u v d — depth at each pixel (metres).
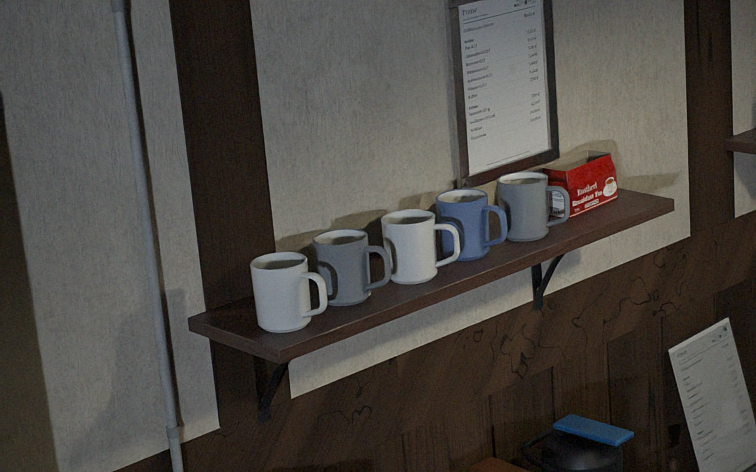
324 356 2.649
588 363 3.094
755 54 3.275
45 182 2.258
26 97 2.217
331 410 2.679
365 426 2.736
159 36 2.341
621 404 3.181
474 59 2.749
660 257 3.182
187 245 2.434
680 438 3.325
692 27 3.125
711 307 3.320
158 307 2.394
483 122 2.788
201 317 2.448
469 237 2.581
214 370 2.503
